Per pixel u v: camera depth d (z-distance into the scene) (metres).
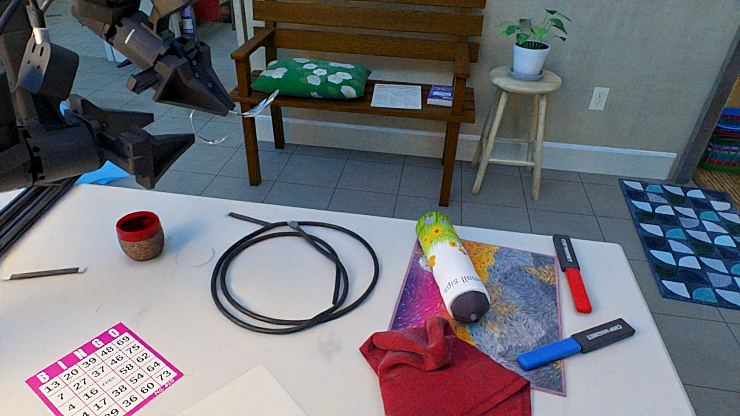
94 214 0.925
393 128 2.685
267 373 0.643
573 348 0.676
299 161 2.660
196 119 3.062
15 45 0.801
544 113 2.207
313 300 0.756
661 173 2.592
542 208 2.349
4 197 0.963
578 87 2.430
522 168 2.668
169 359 0.659
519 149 2.639
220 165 2.598
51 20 4.824
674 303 1.845
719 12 2.170
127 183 2.423
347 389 0.628
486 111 2.566
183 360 0.658
